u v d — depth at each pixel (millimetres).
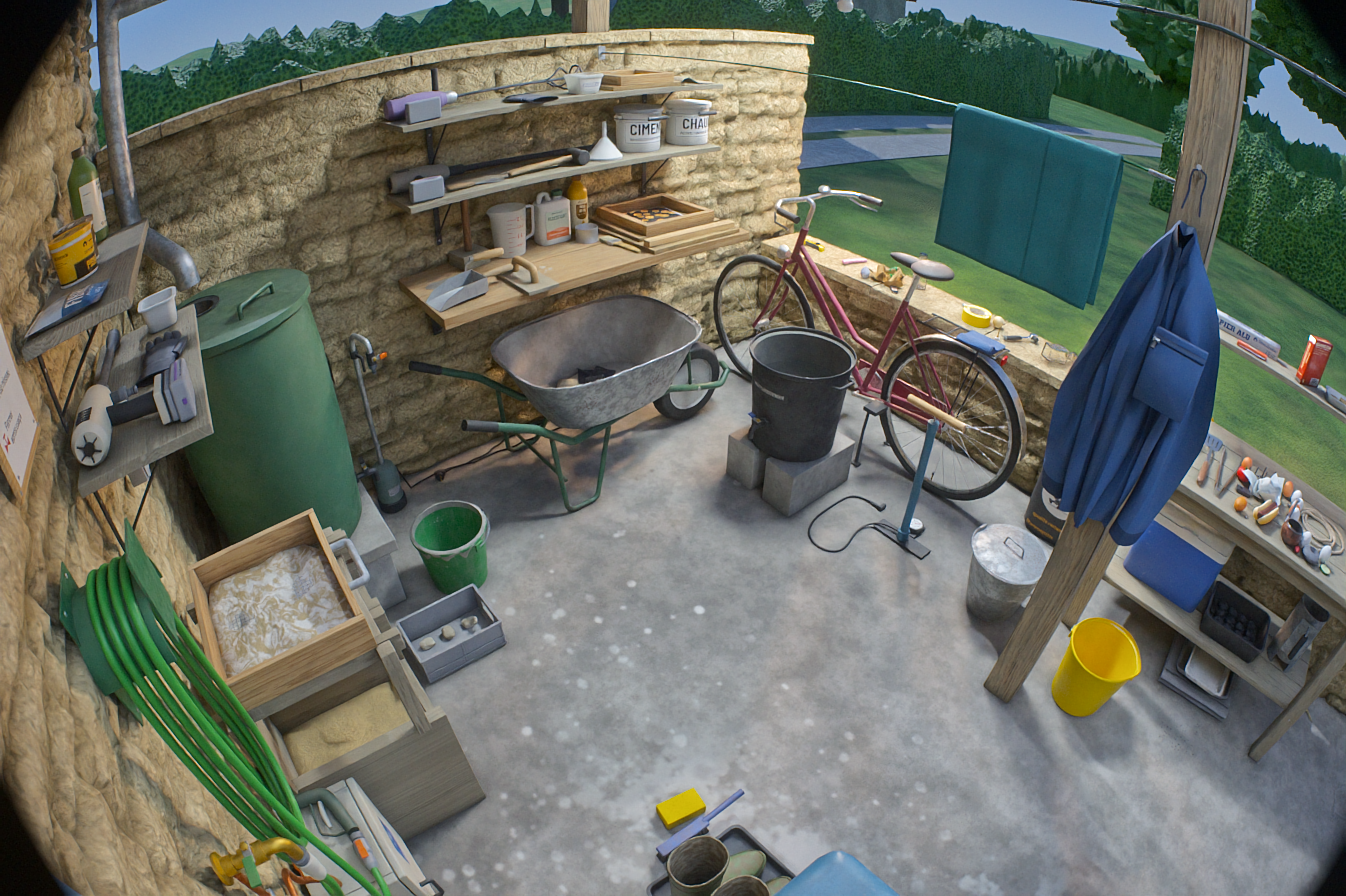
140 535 1176
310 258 2114
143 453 849
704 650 2217
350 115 1961
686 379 3154
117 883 371
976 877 1530
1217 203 1018
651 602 2379
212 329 1551
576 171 2361
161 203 1630
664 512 2758
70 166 1035
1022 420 2406
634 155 2543
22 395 583
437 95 2031
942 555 2583
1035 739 1890
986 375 2459
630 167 2852
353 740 1608
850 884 642
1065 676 1931
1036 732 1911
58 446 755
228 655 1148
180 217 1710
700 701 2055
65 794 385
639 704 2039
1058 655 2162
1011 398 2412
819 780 1827
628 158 2496
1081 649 2048
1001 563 2170
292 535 1409
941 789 1779
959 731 1942
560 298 2988
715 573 2498
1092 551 1593
